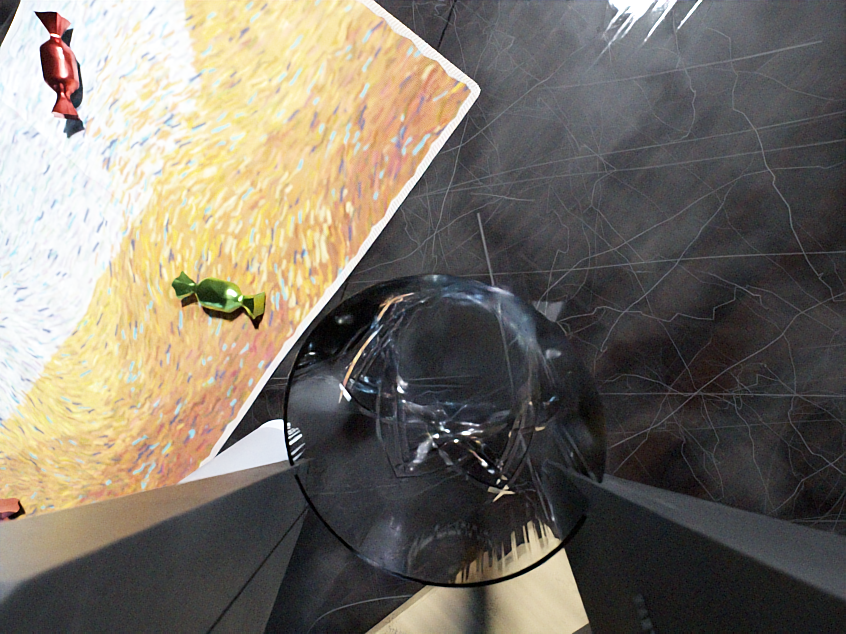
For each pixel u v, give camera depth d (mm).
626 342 169
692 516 61
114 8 194
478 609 191
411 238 182
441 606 195
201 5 184
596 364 173
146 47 192
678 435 170
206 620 64
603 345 171
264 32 181
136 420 227
